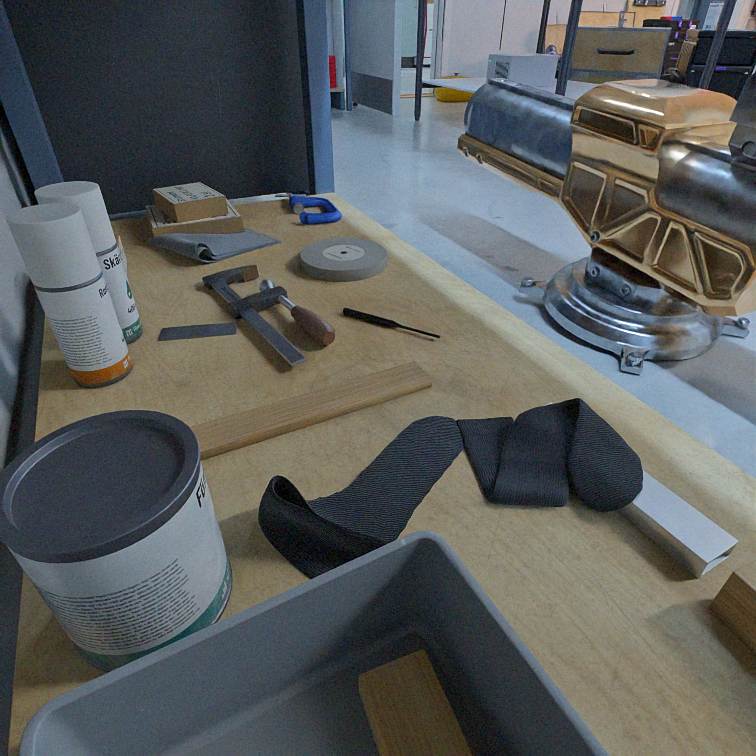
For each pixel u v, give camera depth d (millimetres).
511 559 402
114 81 1020
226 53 1080
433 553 315
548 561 401
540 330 1092
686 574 392
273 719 307
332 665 330
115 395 572
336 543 395
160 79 1052
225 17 1047
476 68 4365
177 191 1002
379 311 740
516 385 593
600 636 352
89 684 242
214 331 686
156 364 624
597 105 935
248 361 630
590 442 472
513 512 440
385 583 317
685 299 914
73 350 551
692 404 885
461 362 632
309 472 478
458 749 275
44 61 958
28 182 1149
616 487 434
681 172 875
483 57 4342
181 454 319
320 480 469
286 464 486
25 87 890
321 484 465
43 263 493
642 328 991
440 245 1496
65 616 296
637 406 562
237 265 873
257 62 1114
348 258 850
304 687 321
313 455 496
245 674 292
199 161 1165
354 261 840
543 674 247
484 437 513
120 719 259
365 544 385
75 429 329
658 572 394
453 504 447
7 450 553
